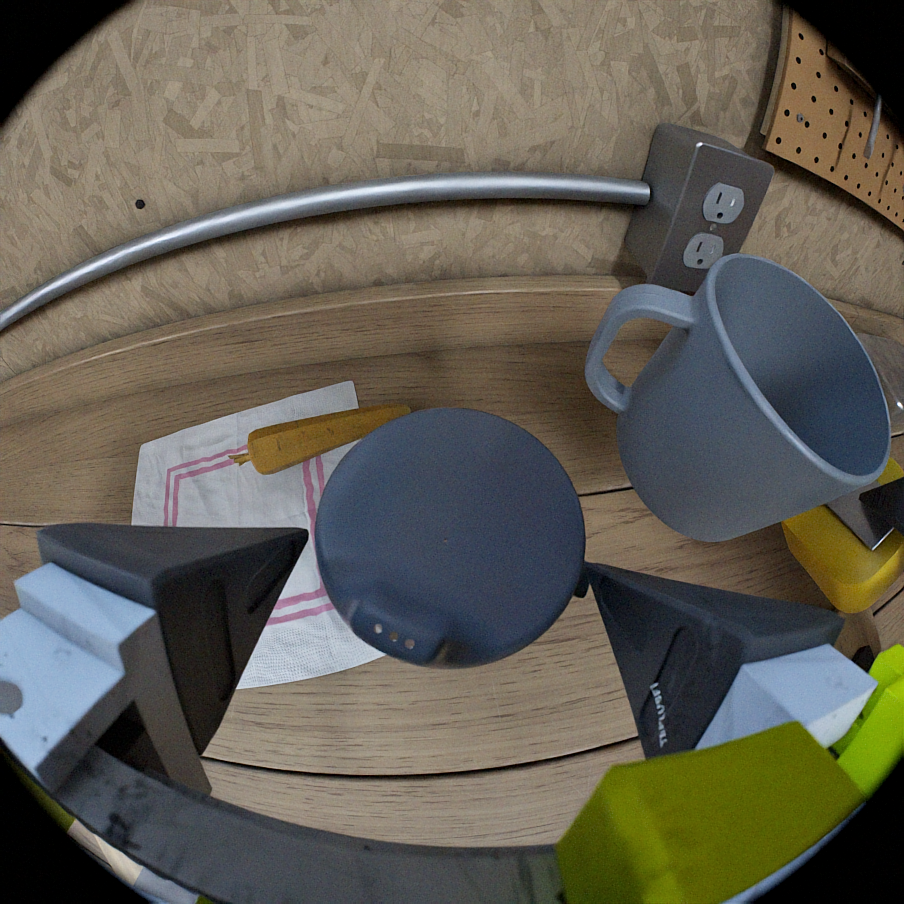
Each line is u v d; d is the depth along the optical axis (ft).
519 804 0.514
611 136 0.641
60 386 0.924
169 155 0.547
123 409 1.007
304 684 0.638
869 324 1.017
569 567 0.319
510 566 0.315
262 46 0.414
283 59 0.450
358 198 0.682
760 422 0.237
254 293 0.910
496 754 0.570
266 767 0.543
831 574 0.388
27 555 0.725
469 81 0.544
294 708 0.611
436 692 0.636
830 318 0.303
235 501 0.840
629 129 0.623
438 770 0.556
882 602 0.607
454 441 0.378
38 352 0.856
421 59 0.498
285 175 0.664
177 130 0.507
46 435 0.965
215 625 0.165
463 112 0.600
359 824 0.490
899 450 0.864
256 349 0.981
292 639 0.682
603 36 0.445
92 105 0.357
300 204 0.673
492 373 1.030
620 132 0.631
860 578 0.338
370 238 0.833
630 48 0.459
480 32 0.455
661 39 0.425
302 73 0.485
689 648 0.166
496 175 0.683
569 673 0.646
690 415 0.309
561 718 0.601
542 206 0.796
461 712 0.615
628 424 0.428
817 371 0.346
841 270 0.891
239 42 0.391
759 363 0.424
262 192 0.685
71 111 0.334
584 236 0.870
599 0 0.372
